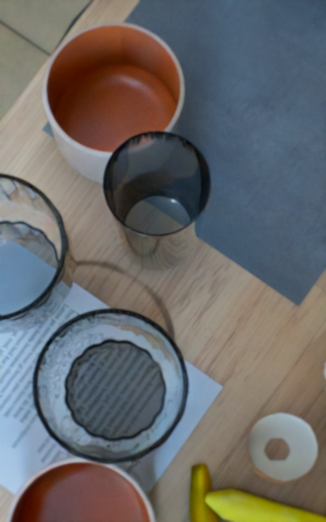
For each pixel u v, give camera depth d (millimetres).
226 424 630
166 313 640
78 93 658
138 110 658
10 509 542
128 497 621
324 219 649
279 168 654
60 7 1628
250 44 667
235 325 639
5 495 623
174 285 643
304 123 659
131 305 641
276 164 654
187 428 629
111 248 646
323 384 634
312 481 625
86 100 659
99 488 622
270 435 628
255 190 652
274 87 662
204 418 630
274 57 665
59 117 653
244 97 661
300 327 639
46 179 653
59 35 1621
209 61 665
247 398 632
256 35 668
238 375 635
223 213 649
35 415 629
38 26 1623
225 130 658
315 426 630
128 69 656
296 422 617
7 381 632
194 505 615
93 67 650
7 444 627
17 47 1618
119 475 622
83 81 657
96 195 652
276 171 654
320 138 657
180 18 669
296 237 647
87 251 646
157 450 626
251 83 663
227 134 657
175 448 627
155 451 626
